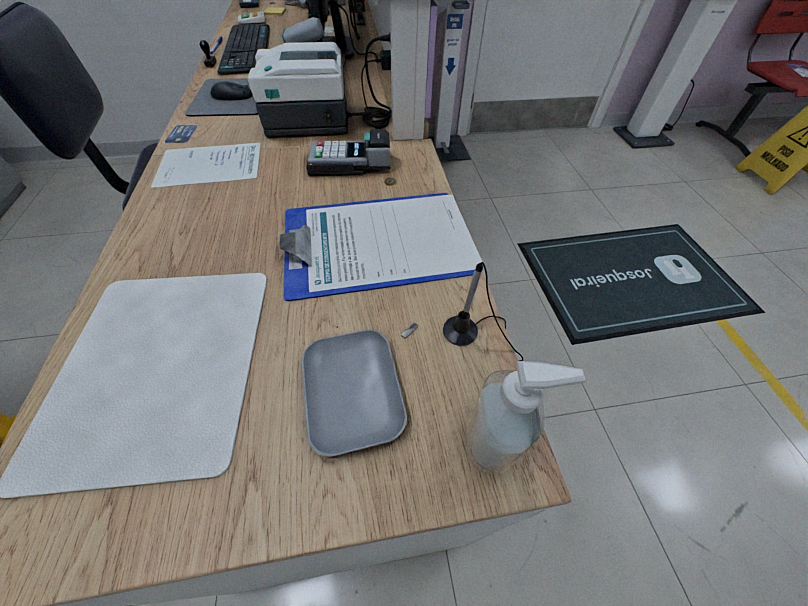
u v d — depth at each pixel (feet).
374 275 1.949
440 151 7.323
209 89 3.332
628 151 7.582
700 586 3.094
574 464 3.685
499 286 5.157
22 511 1.245
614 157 7.419
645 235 5.894
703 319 4.871
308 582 3.046
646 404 4.106
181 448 1.373
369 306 1.832
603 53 6.995
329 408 1.488
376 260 2.019
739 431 3.939
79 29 5.454
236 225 2.191
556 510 3.424
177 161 2.600
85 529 1.217
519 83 7.178
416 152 2.762
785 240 5.934
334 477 1.335
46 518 1.234
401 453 1.394
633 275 5.328
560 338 4.634
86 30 5.476
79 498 1.273
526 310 4.900
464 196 6.465
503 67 6.891
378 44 4.227
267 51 2.777
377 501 1.290
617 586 3.080
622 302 5.003
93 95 3.736
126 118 6.504
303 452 1.387
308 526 1.238
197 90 3.342
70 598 1.107
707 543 3.289
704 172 7.151
